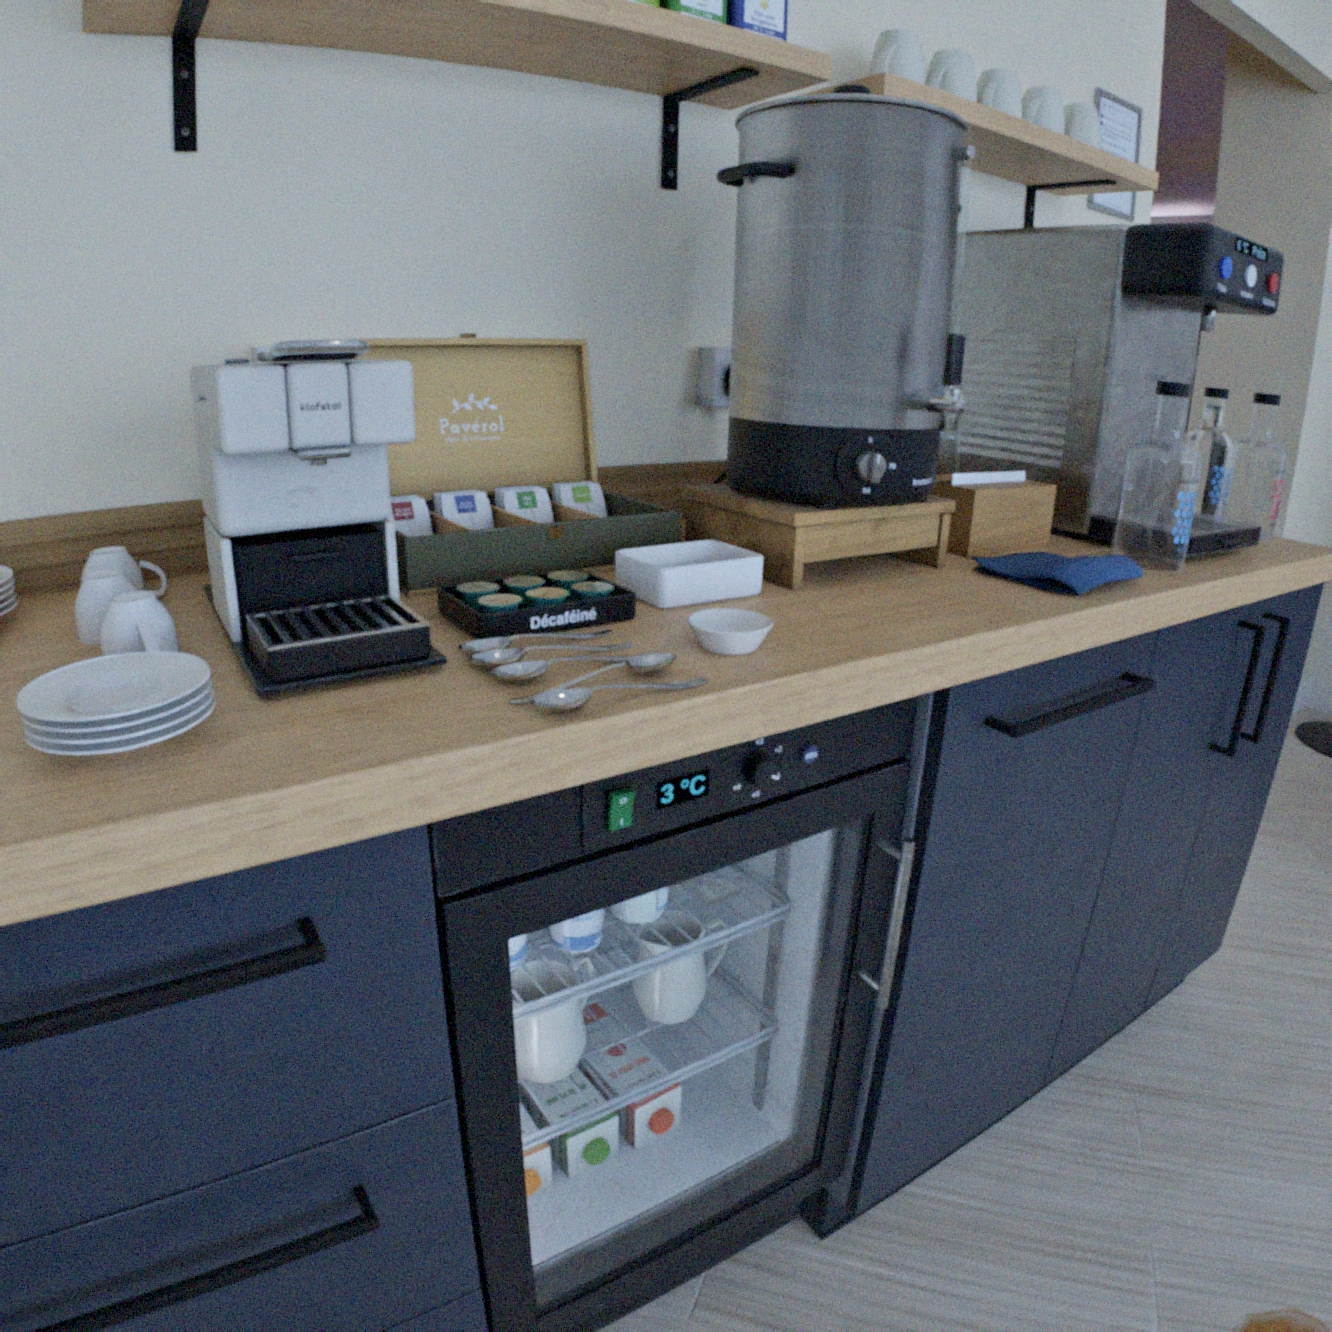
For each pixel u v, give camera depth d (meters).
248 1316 0.606
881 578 0.976
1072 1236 1.139
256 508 0.661
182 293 0.867
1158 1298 1.032
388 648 0.639
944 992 1.004
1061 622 0.859
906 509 0.970
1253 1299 1.012
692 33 0.869
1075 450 1.204
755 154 0.842
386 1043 0.601
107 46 0.745
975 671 0.801
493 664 0.660
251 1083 0.551
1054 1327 1.009
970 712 0.854
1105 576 0.938
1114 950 1.263
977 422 1.334
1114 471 1.206
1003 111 1.244
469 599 0.784
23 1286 0.496
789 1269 1.112
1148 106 1.612
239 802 0.473
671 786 0.703
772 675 0.675
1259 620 1.209
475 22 0.805
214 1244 0.571
